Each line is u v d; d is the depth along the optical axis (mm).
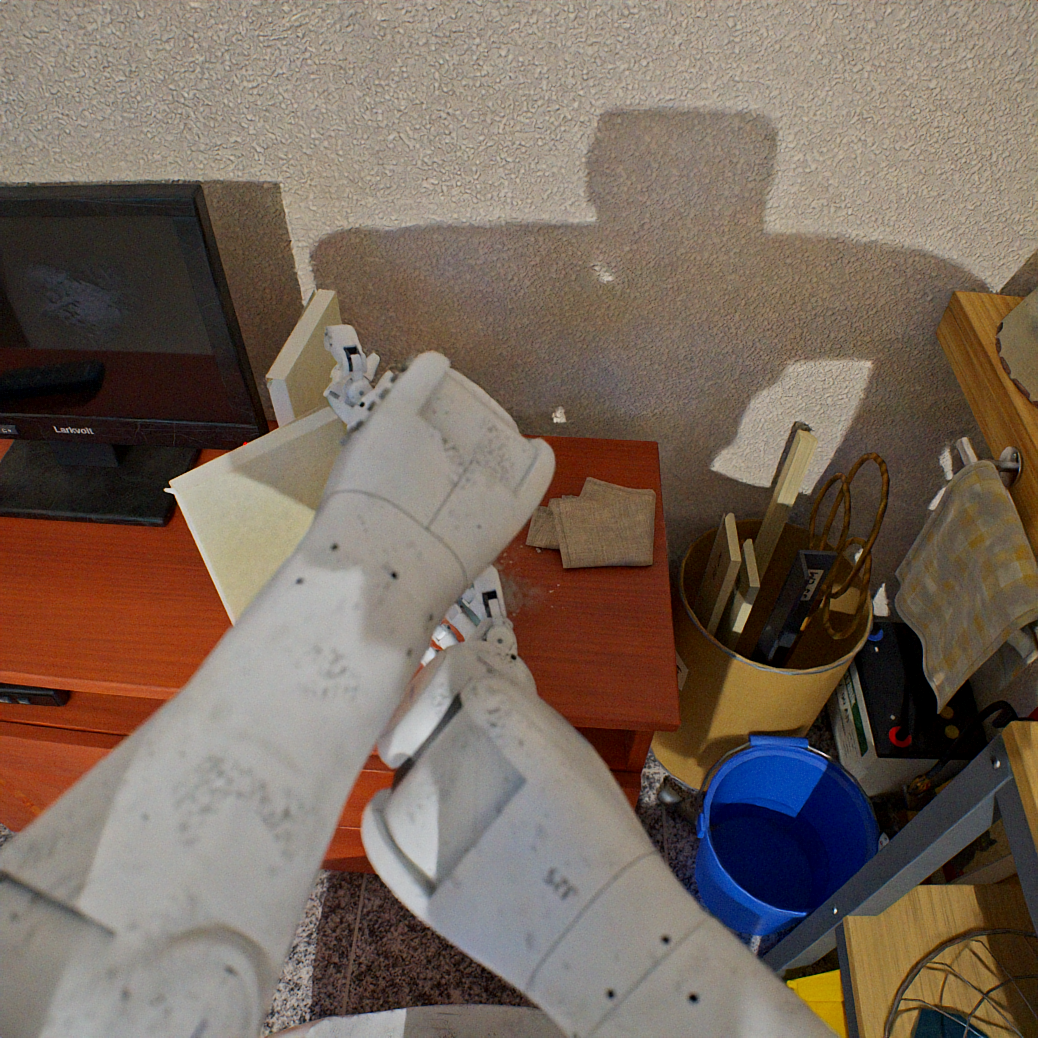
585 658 780
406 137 804
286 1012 1076
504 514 403
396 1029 798
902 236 850
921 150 778
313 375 791
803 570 915
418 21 719
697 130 782
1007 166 780
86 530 874
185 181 848
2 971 224
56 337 760
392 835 361
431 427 395
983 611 673
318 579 340
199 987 240
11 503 876
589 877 318
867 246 862
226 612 807
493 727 348
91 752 897
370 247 899
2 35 739
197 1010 240
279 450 670
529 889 323
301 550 362
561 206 850
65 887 242
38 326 750
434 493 384
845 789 1078
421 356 421
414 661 358
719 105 762
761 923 1062
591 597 829
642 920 310
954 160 782
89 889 241
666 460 1120
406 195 850
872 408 1030
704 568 1232
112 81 766
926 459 1091
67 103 784
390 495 372
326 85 767
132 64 753
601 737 908
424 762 374
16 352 776
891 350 962
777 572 1247
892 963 793
